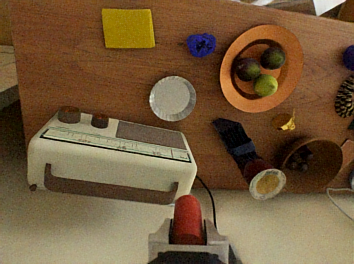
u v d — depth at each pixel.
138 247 0.450
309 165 0.637
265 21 0.478
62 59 0.459
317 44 0.512
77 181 0.347
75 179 0.350
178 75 0.501
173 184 0.416
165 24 0.456
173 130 0.555
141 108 0.522
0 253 0.400
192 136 0.568
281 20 0.481
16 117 0.901
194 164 0.421
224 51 0.492
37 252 0.412
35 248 0.418
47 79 0.471
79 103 0.499
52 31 0.437
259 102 0.533
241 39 0.465
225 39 0.482
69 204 0.527
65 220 0.484
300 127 0.597
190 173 0.411
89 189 0.351
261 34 0.469
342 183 0.701
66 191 0.348
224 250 0.204
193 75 0.505
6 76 0.610
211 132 0.570
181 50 0.480
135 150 0.395
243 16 0.468
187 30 0.466
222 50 0.491
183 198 0.301
